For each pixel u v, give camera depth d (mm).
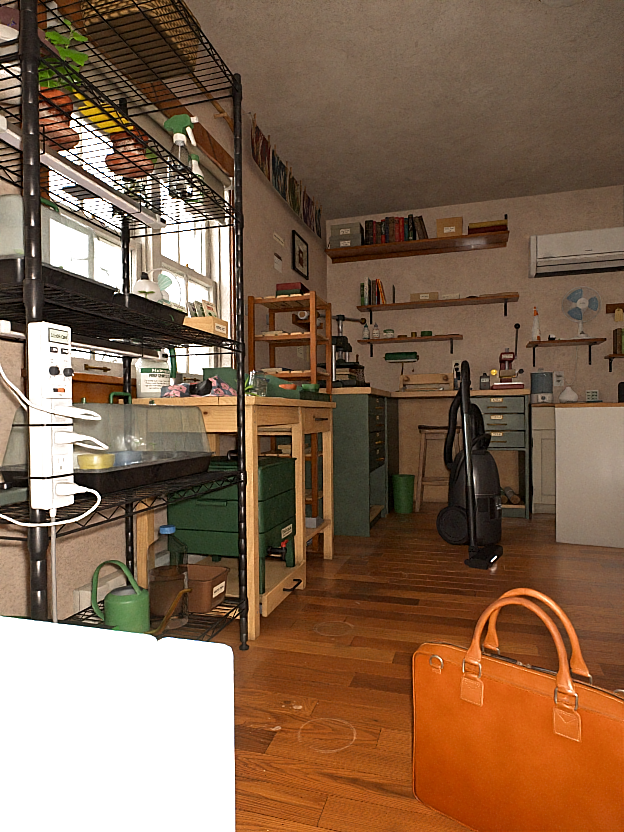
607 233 3883
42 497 848
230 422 1768
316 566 2588
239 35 2400
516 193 4163
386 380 4562
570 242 3955
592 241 3912
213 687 79
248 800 1020
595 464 2919
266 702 1367
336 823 960
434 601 2088
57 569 1625
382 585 2290
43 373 843
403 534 3254
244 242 2987
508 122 3144
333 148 3428
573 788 826
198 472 1579
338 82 2748
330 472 2701
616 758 787
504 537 3148
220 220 2709
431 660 987
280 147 3408
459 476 2981
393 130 3219
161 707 68
